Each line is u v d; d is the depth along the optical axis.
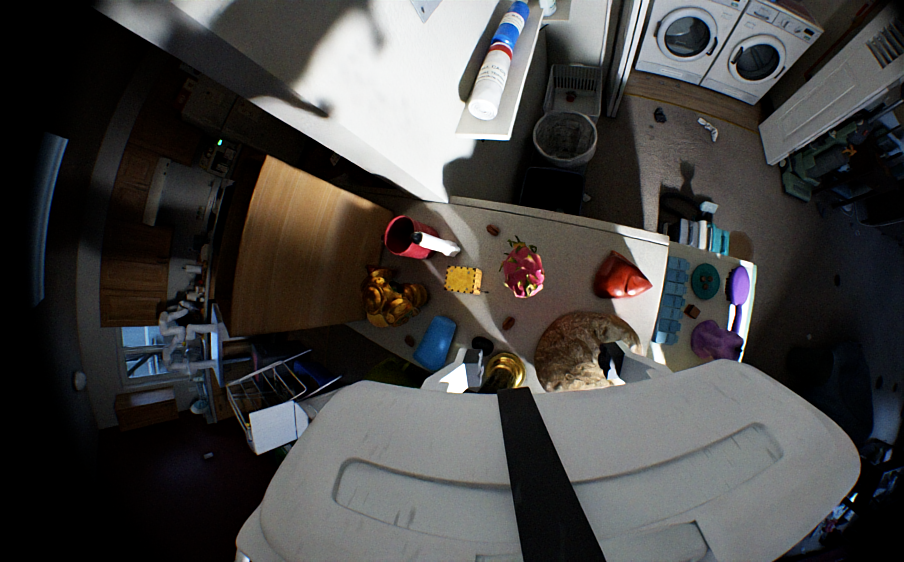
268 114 1.615
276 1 0.077
